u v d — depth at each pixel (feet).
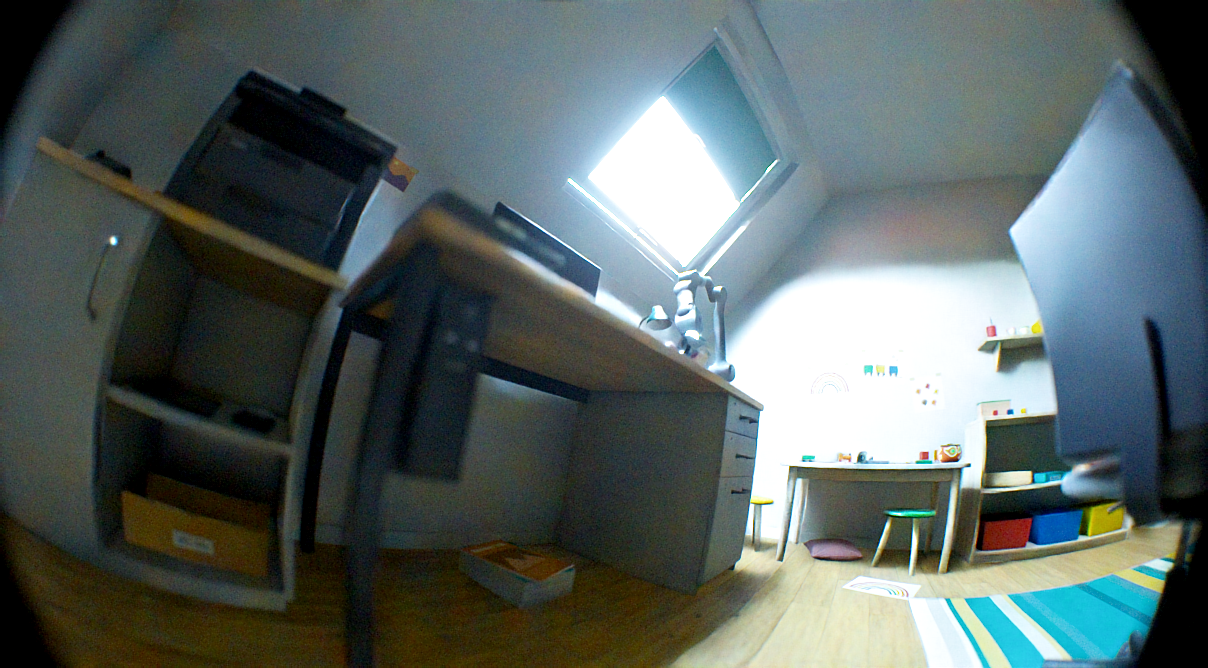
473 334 1.756
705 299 7.840
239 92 1.141
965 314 4.751
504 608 2.489
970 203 4.850
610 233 5.655
